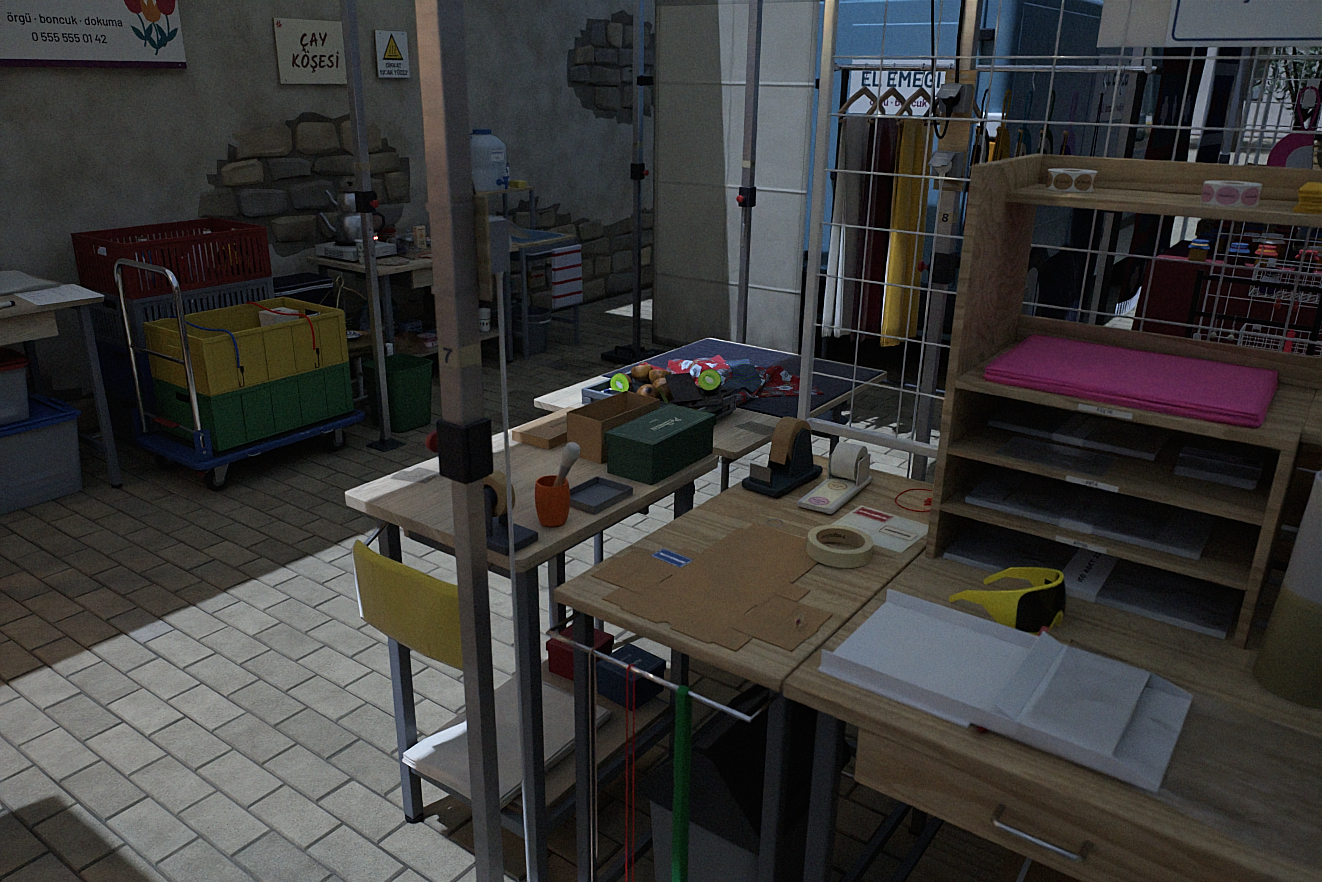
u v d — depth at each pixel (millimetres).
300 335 3784
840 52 4751
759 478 1796
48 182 3858
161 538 3289
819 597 1454
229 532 3338
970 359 1504
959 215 4631
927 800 1209
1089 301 6976
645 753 2282
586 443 1947
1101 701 1172
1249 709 1208
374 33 4866
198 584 3000
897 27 4552
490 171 5299
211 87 4293
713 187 4864
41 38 3708
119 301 3590
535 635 1674
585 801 1614
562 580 2290
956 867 1729
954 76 2452
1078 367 1456
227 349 3552
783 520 1703
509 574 1736
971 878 1706
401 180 5212
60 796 2122
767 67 4526
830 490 1792
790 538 1632
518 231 1292
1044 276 3767
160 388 3748
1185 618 1389
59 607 2863
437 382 4971
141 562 3128
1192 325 1583
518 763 1943
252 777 2187
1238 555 1388
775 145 4612
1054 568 1525
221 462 3580
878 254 4102
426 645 1676
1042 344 1579
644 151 6821
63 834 2018
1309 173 1374
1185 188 1468
